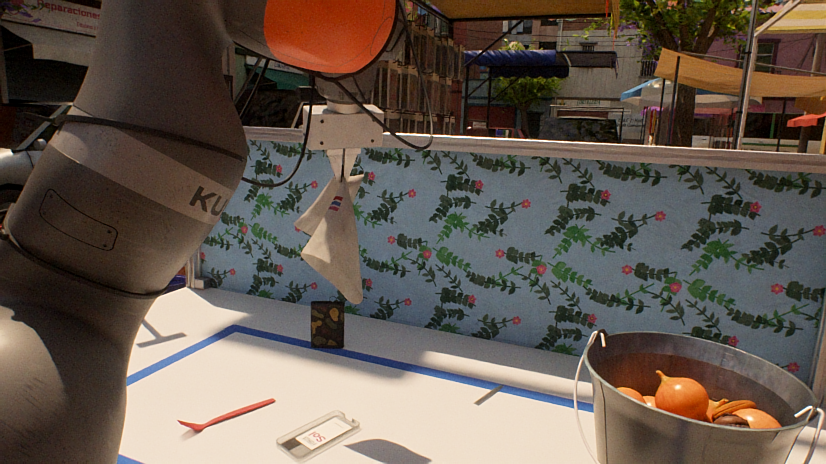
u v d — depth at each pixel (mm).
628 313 1335
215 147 398
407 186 1504
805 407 738
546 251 1387
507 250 1426
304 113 888
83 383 372
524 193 1384
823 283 1168
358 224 1584
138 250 388
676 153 1201
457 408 1115
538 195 1371
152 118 370
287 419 1046
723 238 1228
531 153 1321
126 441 951
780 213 1177
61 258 390
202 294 1767
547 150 1314
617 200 1301
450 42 2719
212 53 424
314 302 1374
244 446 953
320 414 1070
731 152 1159
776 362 1228
